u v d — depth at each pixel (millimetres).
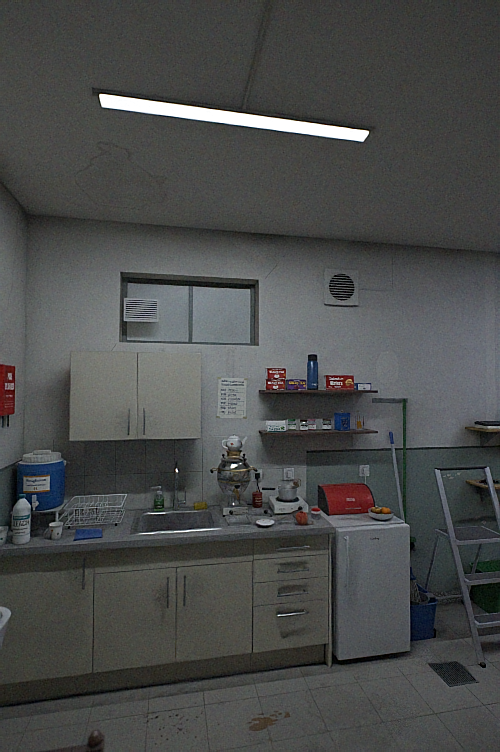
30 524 2281
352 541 2592
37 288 2789
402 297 3332
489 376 3476
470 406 3434
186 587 2390
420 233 3098
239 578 2453
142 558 2345
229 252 3058
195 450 2966
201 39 1387
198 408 2694
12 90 1627
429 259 3390
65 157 2097
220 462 3000
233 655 2499
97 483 2828
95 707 2230
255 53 1433
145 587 2345
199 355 2703
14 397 2469
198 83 1587
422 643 2803
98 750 1265
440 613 3181
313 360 3038
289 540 2519
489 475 3092
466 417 3424
